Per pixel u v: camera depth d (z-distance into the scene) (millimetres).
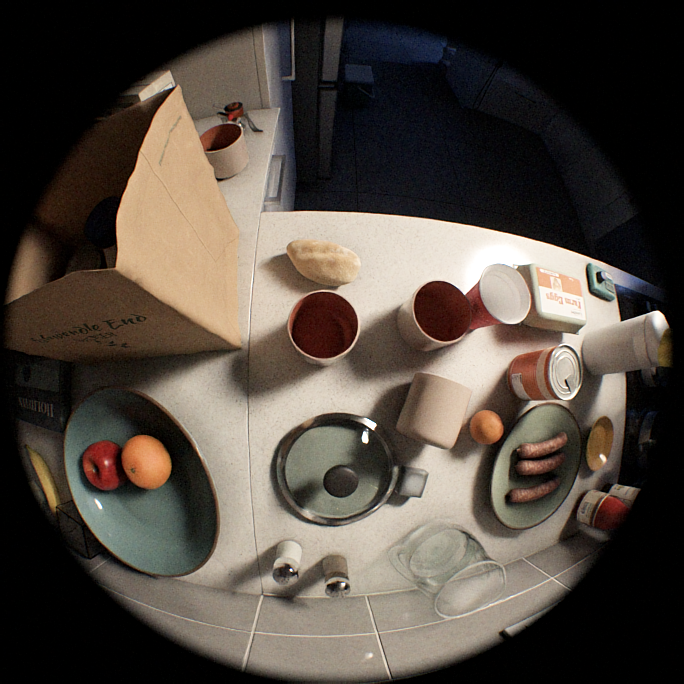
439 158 1512
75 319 189
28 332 179
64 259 304
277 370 409
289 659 201
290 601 343
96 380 385
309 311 415
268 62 363
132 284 147
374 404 411
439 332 429
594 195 1277
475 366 427
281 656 206
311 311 417
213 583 352
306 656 211
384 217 451
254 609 308
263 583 360
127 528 336
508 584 315
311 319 420
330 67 659
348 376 414
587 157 1199
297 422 401
